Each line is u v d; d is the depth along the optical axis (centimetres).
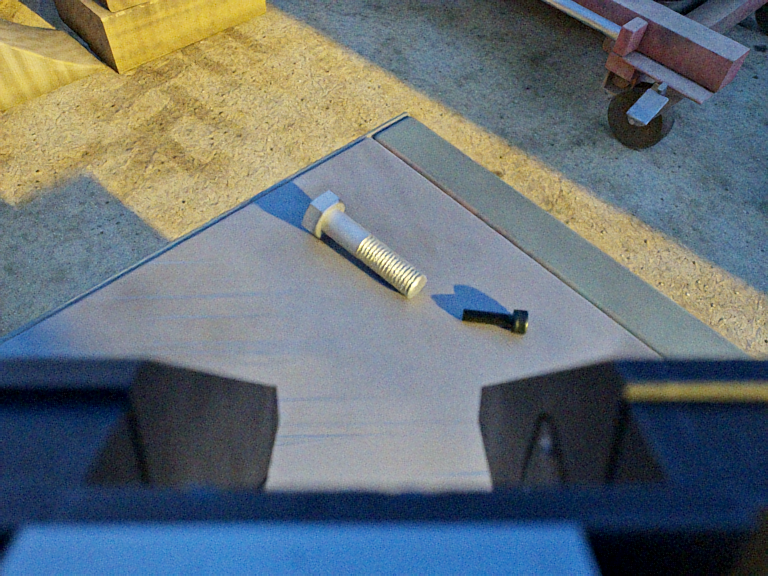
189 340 24.4
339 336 24.9
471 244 28.2
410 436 22.6
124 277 26.0
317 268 26.9
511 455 11.9
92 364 6.5
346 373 23.9
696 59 127.2
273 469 21.5
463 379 24.1
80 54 154.5
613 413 6.7
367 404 23.2
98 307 25.0
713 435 6.0
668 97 134.5
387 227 28.5
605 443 6.9
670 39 128.9
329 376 23.8
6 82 140.2
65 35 159.9
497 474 13.3
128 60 153.4
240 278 26.3
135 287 25.7
